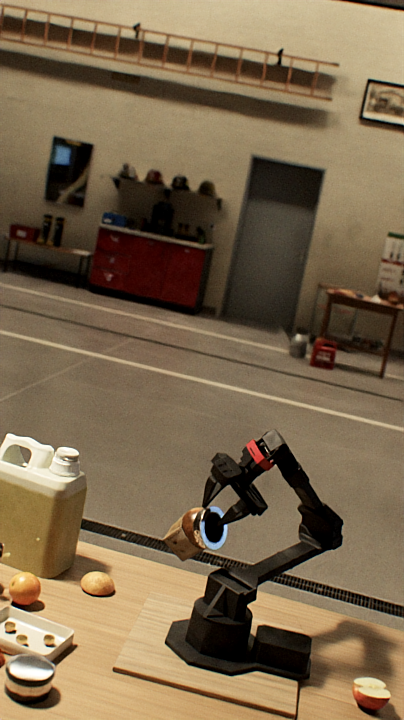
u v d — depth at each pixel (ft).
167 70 40.104
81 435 20.336
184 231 40.816
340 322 38.658
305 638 6.372
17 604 6.486
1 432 19.435
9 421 20.286
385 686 6.113
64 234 42.434
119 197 41.687
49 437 19.750
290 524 17.520
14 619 6.240
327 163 39.680
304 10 39.019
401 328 39.995
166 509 16.995
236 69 39.903
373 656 6.785
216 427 23.201
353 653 6.769
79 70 41.269
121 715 5.446
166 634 6.416
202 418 23.780
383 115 38.916
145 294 40.404
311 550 6.823
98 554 7.555
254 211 41.093
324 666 6.496
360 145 39.307
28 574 6.470
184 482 18.655
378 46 38.627
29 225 42.708
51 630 6.159
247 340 36.807
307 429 24.833
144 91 40.821
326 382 31.678
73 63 41.281
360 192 39.568
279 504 18.502
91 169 41.770
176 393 25.845
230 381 28.768
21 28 41.535
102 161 41.619
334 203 39.845
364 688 6.040
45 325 31.593
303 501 6.767
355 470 21.933
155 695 5.722
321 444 23.618
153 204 41.422
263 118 39.956
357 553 16.753
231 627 6.157
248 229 41.253
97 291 41.059
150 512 16.691
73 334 31.044
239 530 16.700
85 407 22.596
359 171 39.459
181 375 28.213
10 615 6.253
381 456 23.642
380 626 7.295
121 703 5.565
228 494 18.478
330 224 39.999
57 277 42.757
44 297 37.164
